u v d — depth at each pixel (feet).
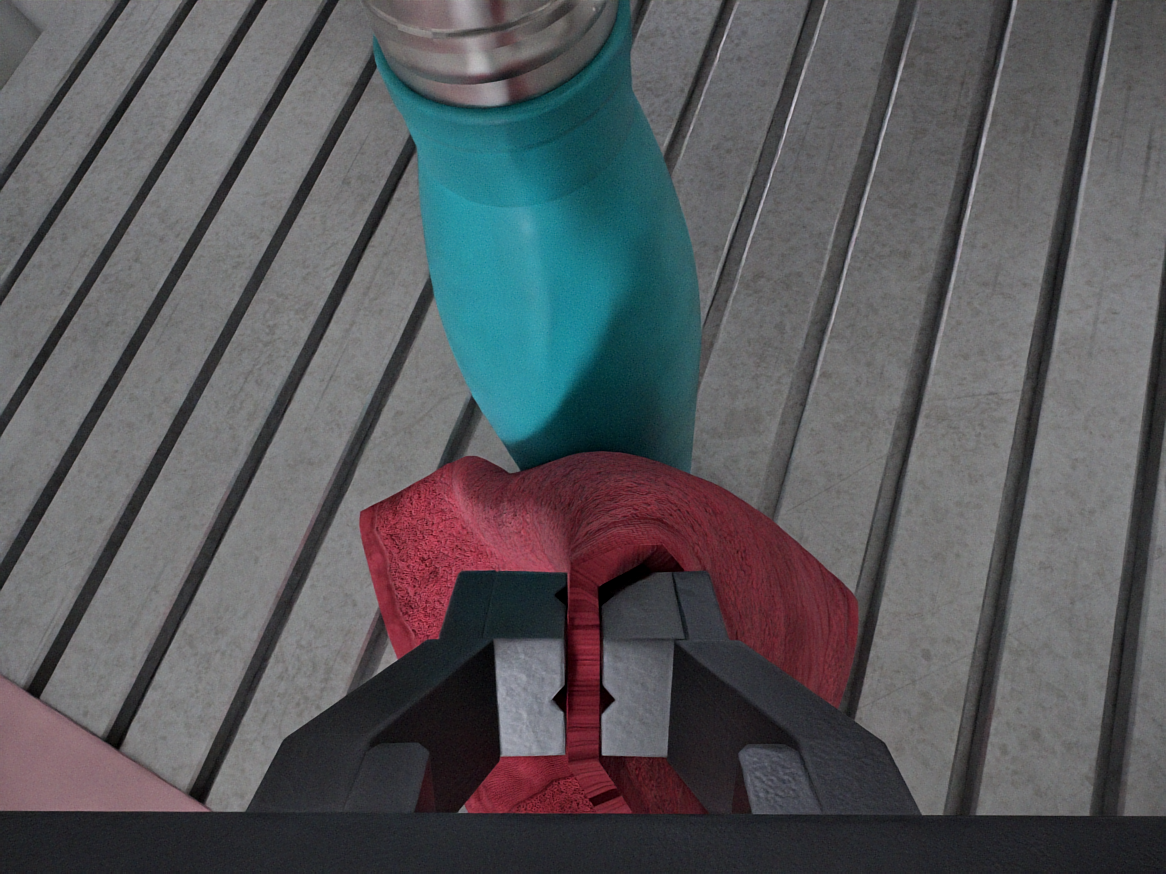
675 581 0.304
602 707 0.285
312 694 1.020
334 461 1.134
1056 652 0.925
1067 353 1.052
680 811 0.461
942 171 1.176
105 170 1.395
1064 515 0.979
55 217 1.398
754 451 1.059
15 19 2.937
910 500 1.010
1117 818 0.165
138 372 1.233
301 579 1.119
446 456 1.122
